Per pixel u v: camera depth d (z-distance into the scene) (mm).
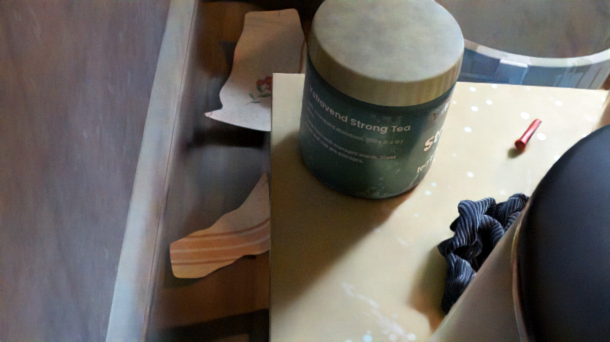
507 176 472
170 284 747
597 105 523
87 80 496
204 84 934
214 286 750
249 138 882
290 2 1054
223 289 749
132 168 693
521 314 161
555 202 173
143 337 707
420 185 461
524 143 482
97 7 509
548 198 174
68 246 468
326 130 420
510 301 169
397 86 379
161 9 816
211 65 958
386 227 439
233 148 870
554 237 166
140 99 717
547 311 155
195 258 764
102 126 552
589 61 634
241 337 716
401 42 398
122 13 600
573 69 633
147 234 720
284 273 413
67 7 432
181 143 869
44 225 411
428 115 403
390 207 449
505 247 187
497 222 421
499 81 634
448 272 406
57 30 415
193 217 803
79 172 488
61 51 426
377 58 388
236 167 852
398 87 380
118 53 595
